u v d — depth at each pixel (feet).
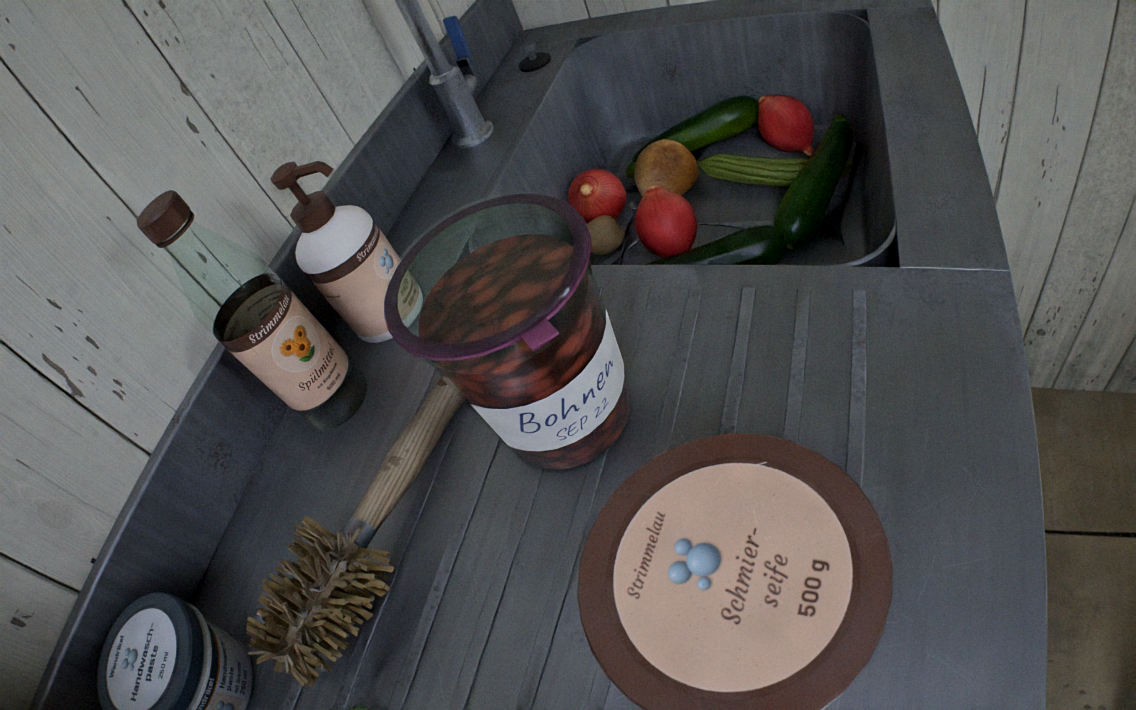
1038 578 0.889
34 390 1.100
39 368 1.113
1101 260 2.862
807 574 0.753
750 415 1.278
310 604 1.147
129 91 1.248
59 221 1.131
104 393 1.262
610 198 2.421
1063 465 3.509
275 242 1.732
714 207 2.495
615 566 0.845
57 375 1.151
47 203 1.100
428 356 0.973
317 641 1.140
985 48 2.252
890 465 1.112
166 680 1.037
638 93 2.773
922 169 1.534
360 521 1.263
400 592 1.278
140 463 1.353
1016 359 1.138
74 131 1.135
